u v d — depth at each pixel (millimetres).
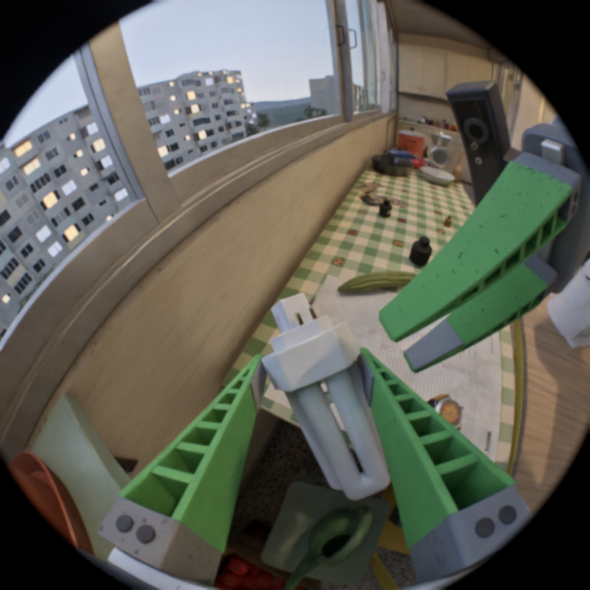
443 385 290
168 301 236
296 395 100
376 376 80
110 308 184
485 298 87
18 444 74
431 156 780
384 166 845
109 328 173
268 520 656
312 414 86
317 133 528
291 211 446
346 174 742
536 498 96
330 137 554
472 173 106
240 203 298
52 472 66
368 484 78
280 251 458
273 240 418
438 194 727
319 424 85
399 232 565
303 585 273
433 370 311
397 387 73
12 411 78
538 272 67
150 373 232
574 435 118
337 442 83
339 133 609
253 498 733
